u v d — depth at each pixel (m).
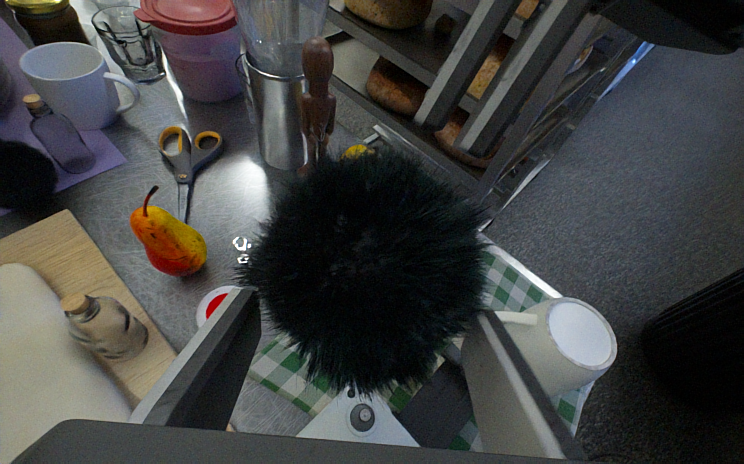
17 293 0.328
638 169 2.066
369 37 0.765
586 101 1.610
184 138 0.498
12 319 0.316
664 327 1.321
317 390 0.350
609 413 1.236
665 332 1.311
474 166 0.832
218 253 0.421
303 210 0.102
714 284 1.215
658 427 1.234
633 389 1.299
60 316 0.326
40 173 0.391
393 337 0.096
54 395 0.289
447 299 0.098
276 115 0.431
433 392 0.338
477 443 0.345
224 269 0.410
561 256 1.607
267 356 0.361
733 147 2.362
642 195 1.937
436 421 0.325
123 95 0.549
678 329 1.260
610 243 1.698
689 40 0.106
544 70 0.091
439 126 0.100
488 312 0.115
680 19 0.100
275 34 2.312
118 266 0.394
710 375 1.160
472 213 0.117
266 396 0.342
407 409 0.327
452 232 0.098
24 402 0.284
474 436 0.348
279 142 0.467
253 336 0.113
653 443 1.201
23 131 0.479
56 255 0.378
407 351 0.096
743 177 2.180
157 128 0.520
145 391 0.319
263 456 0.051
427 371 0.108
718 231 1.862
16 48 0.572
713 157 2.257
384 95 0.865
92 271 0.374
